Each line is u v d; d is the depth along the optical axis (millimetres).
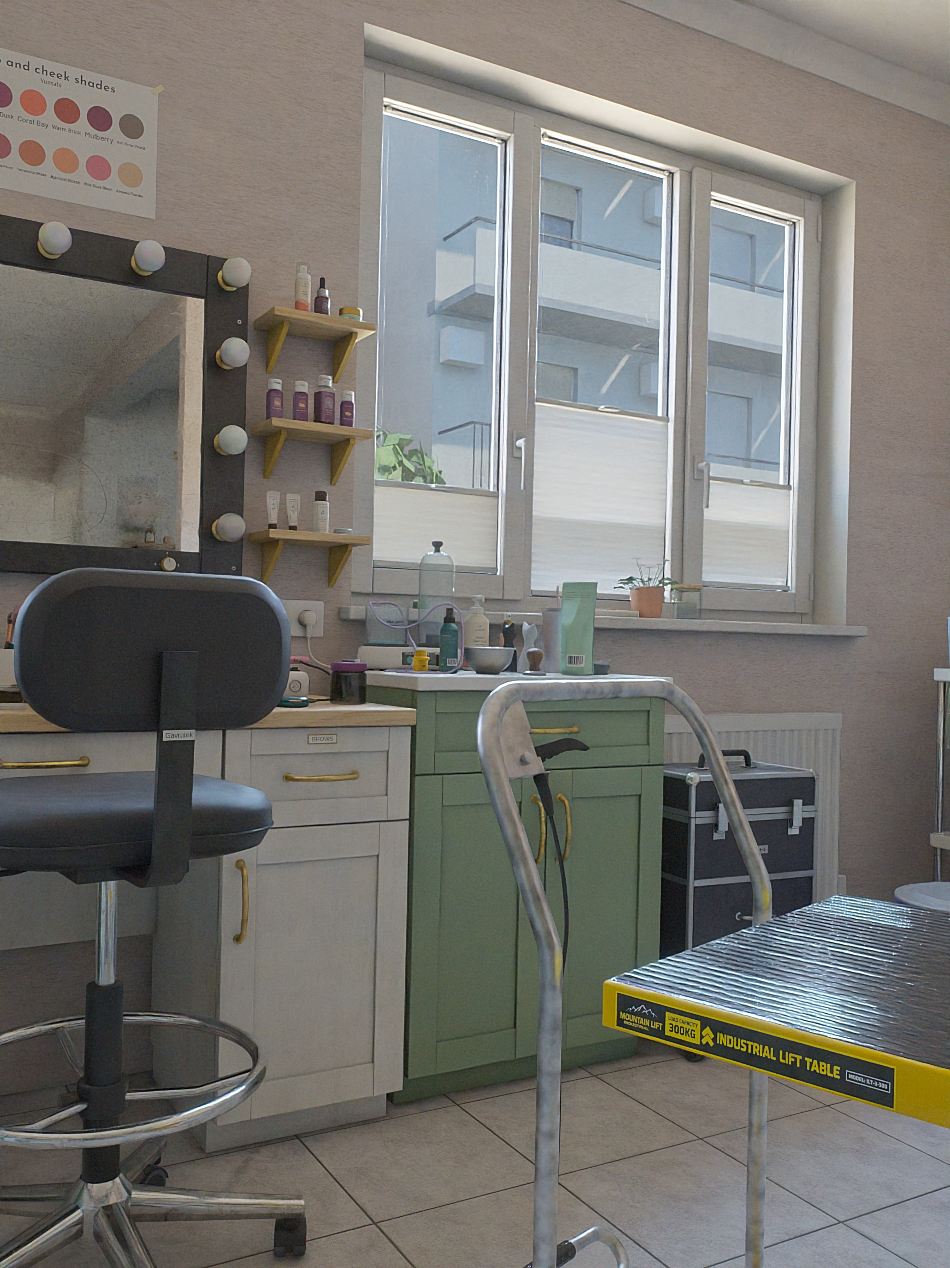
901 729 3427
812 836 2552
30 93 2172
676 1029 847
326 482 2486
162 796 1325
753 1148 1251
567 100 2859
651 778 2385
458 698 2150
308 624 2436
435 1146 1986
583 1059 2384
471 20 2656
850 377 3305
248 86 2388
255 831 1468
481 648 2258
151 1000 2276
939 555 3506
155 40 2291
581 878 2306
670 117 2957
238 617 1391
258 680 1414
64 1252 1618
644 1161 1947
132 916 2226
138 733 1811
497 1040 2201
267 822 1503
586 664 2340
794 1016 810
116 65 2253
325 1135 2020
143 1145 1747
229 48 2367
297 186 2445
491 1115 2122
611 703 2331
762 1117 1250
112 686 1301
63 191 2204
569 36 2796
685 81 2981
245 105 2386
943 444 3510
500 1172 1894
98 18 2235
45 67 2185
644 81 2913
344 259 2502
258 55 2399
